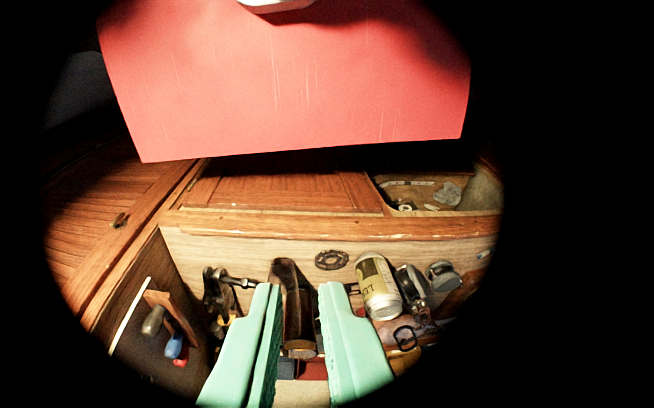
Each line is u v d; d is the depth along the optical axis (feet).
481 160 2.115
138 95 0.979
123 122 3.800
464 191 2.360
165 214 1.390
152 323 1.039
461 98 0.857
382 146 3.467
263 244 1.367
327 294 0.256
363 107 0.933
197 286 1.706
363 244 1.301
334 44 0.813
